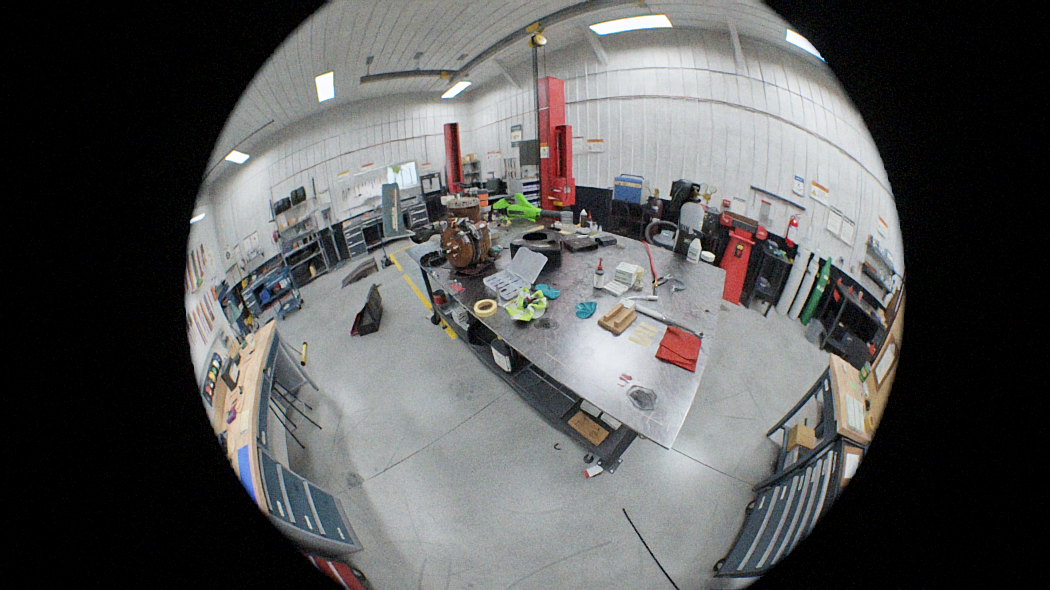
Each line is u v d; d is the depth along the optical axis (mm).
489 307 1109
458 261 1362
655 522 696
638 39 1862
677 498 798
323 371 1572
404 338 2153
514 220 2549
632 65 2287
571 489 990
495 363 1551
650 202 3087
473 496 928
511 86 4091
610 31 1660
